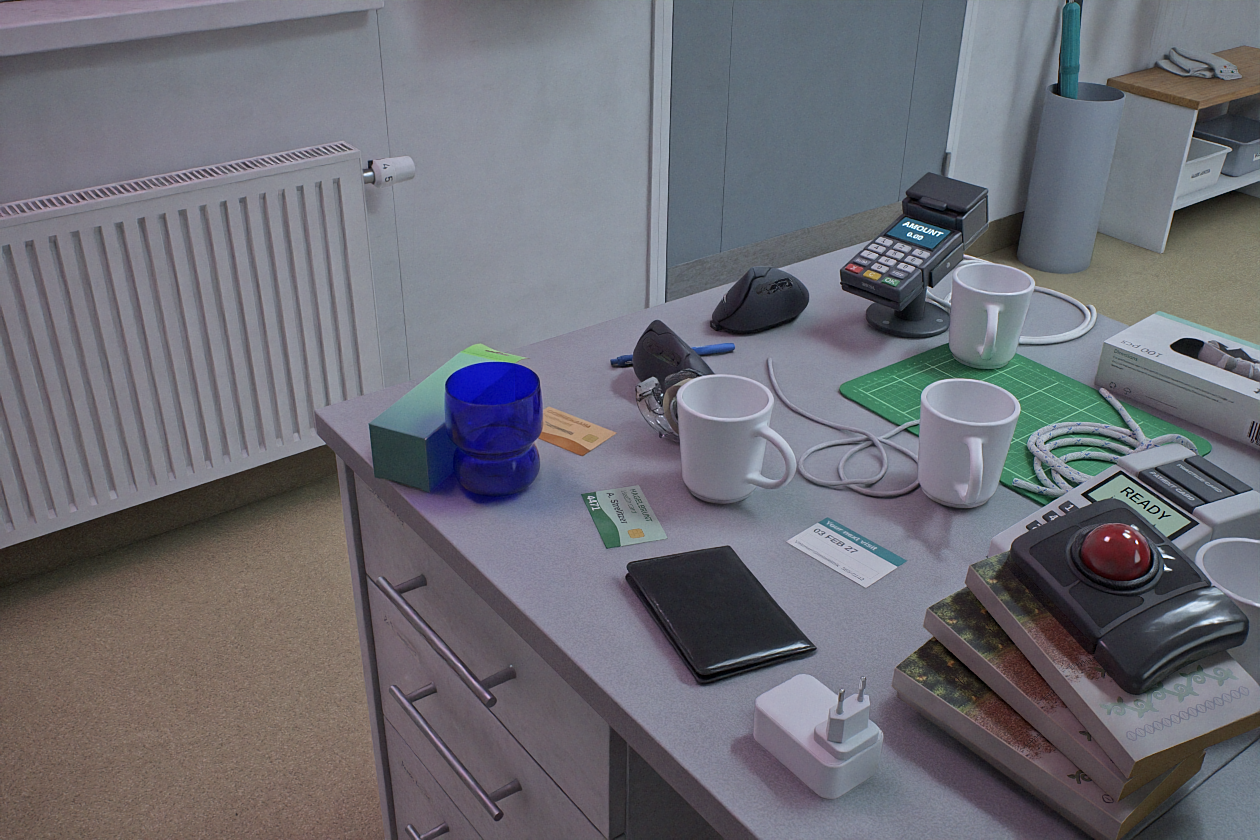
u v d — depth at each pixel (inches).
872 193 122.75
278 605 83.72
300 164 81.58
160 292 79.47
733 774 31.97
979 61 124.94
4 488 78.61
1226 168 147.21
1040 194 132.26
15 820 67.41
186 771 70.64
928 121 123.35
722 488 42.21
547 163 98.21
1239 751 32.92
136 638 80.61
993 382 50.56
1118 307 127.32
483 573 39.29
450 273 96.97
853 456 45.66
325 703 75.58
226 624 81.94
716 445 41.21
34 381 76.96
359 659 79.09
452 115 91.32
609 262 106.36
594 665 35.54
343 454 46.86
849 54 112.86
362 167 88.67
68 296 76.32
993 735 31.16
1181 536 37.27
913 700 33.02
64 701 75.46
